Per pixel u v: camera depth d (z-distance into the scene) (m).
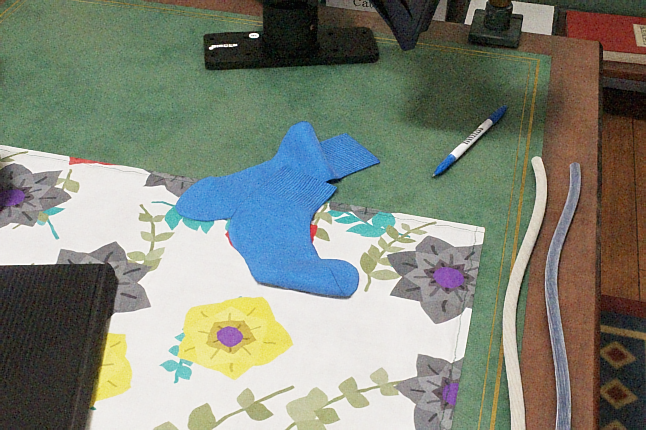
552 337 0.682
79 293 0.692
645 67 2.133
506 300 0.712
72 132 0.901
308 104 0.952
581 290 0.736
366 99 0.963
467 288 0.733
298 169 0.852
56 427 0.592
